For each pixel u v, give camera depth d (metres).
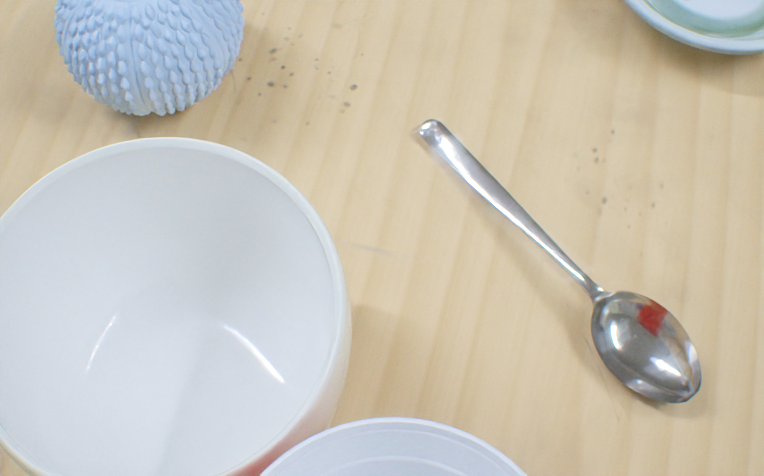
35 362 0.347
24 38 0.440
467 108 0.423
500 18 0.442
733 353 0.378
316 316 0.355
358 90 0.427
